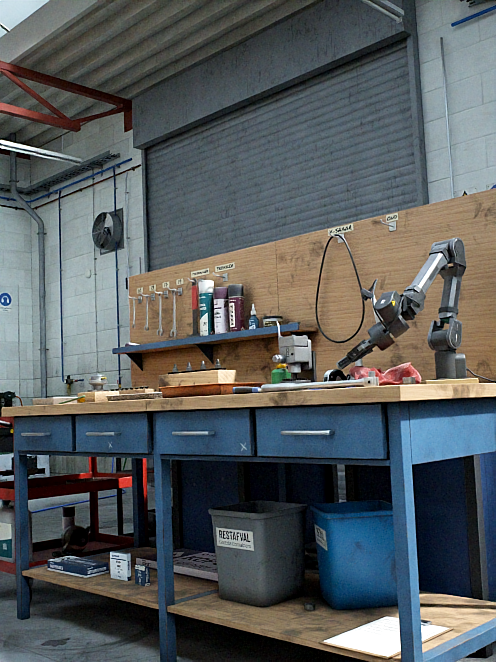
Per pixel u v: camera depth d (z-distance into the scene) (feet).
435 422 6.627
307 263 9.772
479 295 8.079
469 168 19.542
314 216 22.946
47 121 27.002
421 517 8.778
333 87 22.676
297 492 11.682
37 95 26.878
